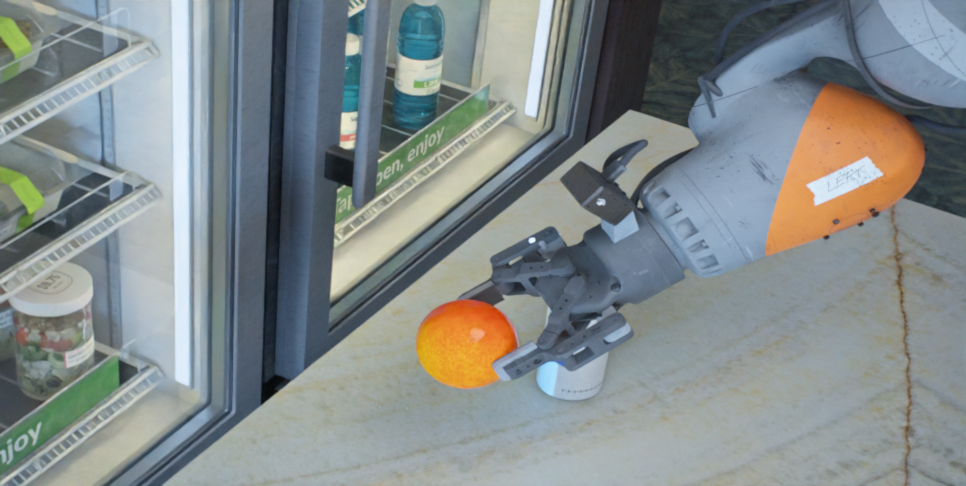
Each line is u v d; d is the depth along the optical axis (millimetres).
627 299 1333
